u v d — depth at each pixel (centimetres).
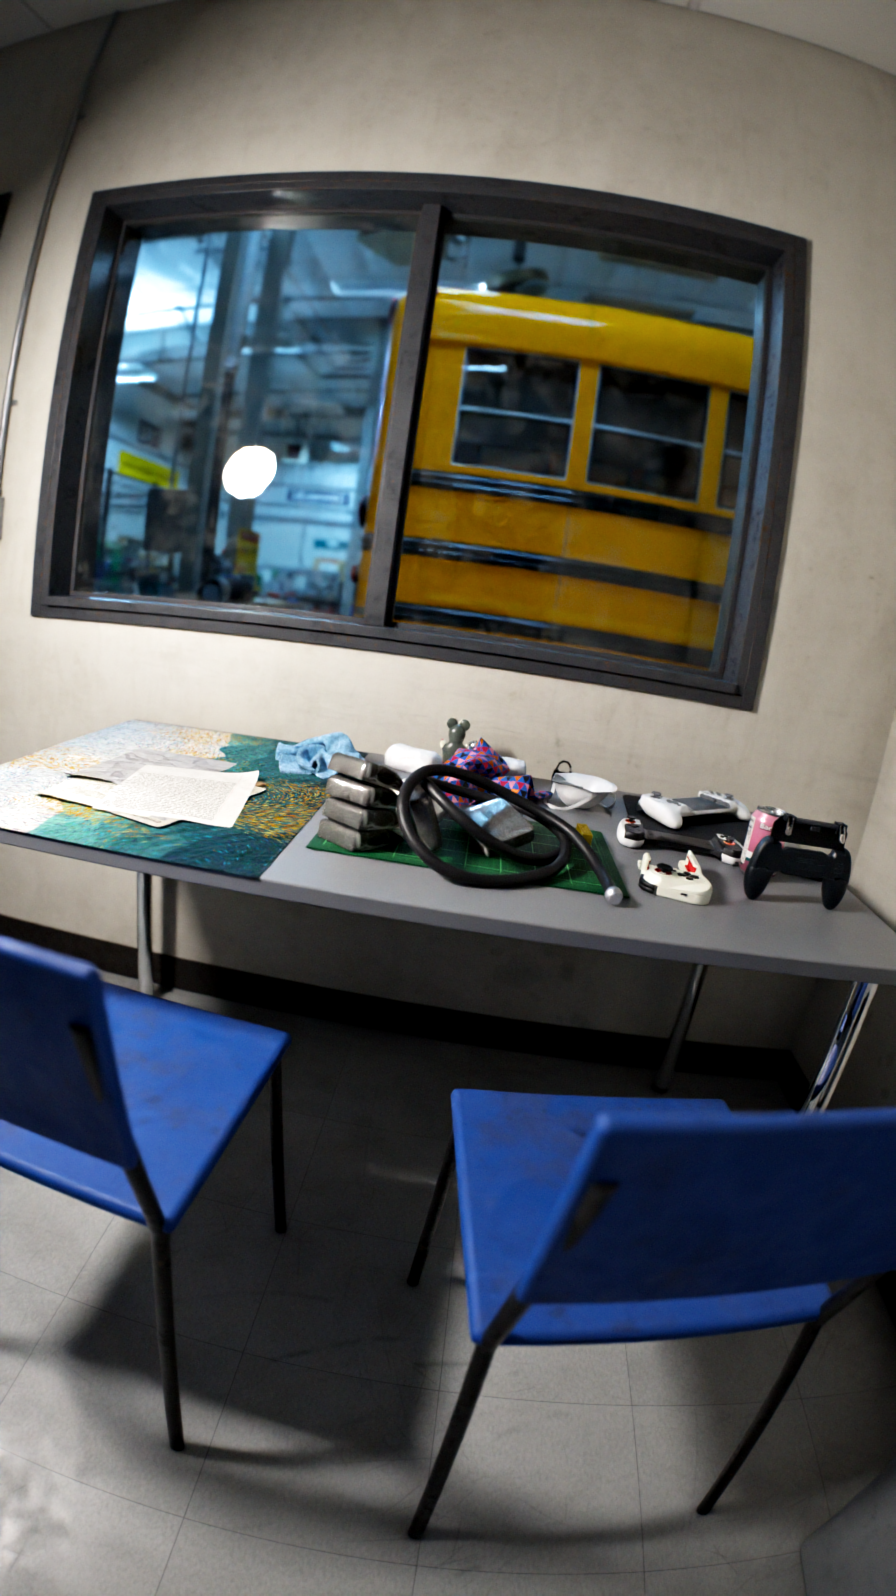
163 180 134.6
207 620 162.1
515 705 160.5
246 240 276.0
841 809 157.2
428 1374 91.2
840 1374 87.1
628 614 362.9
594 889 98.0
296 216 146.5
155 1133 78.6
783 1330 98.6
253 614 159.4
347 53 120.3
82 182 135.6
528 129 123.5
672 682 152.7
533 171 126.8
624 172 124.2
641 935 85.6
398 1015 183.9
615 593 360.9
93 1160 72.2
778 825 99.1
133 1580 49.7
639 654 367.1
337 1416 82.1
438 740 164.6
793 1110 163.7
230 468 2018.8
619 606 362.4
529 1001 179.1
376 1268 111.4
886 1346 91.2
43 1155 70.9
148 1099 84.2
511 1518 67.0
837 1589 41.7
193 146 131.3
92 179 135.2
